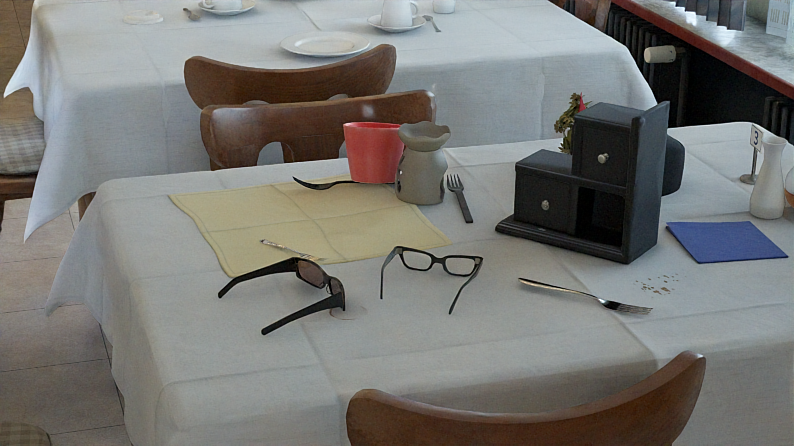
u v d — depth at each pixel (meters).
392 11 3.477
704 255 2.253
